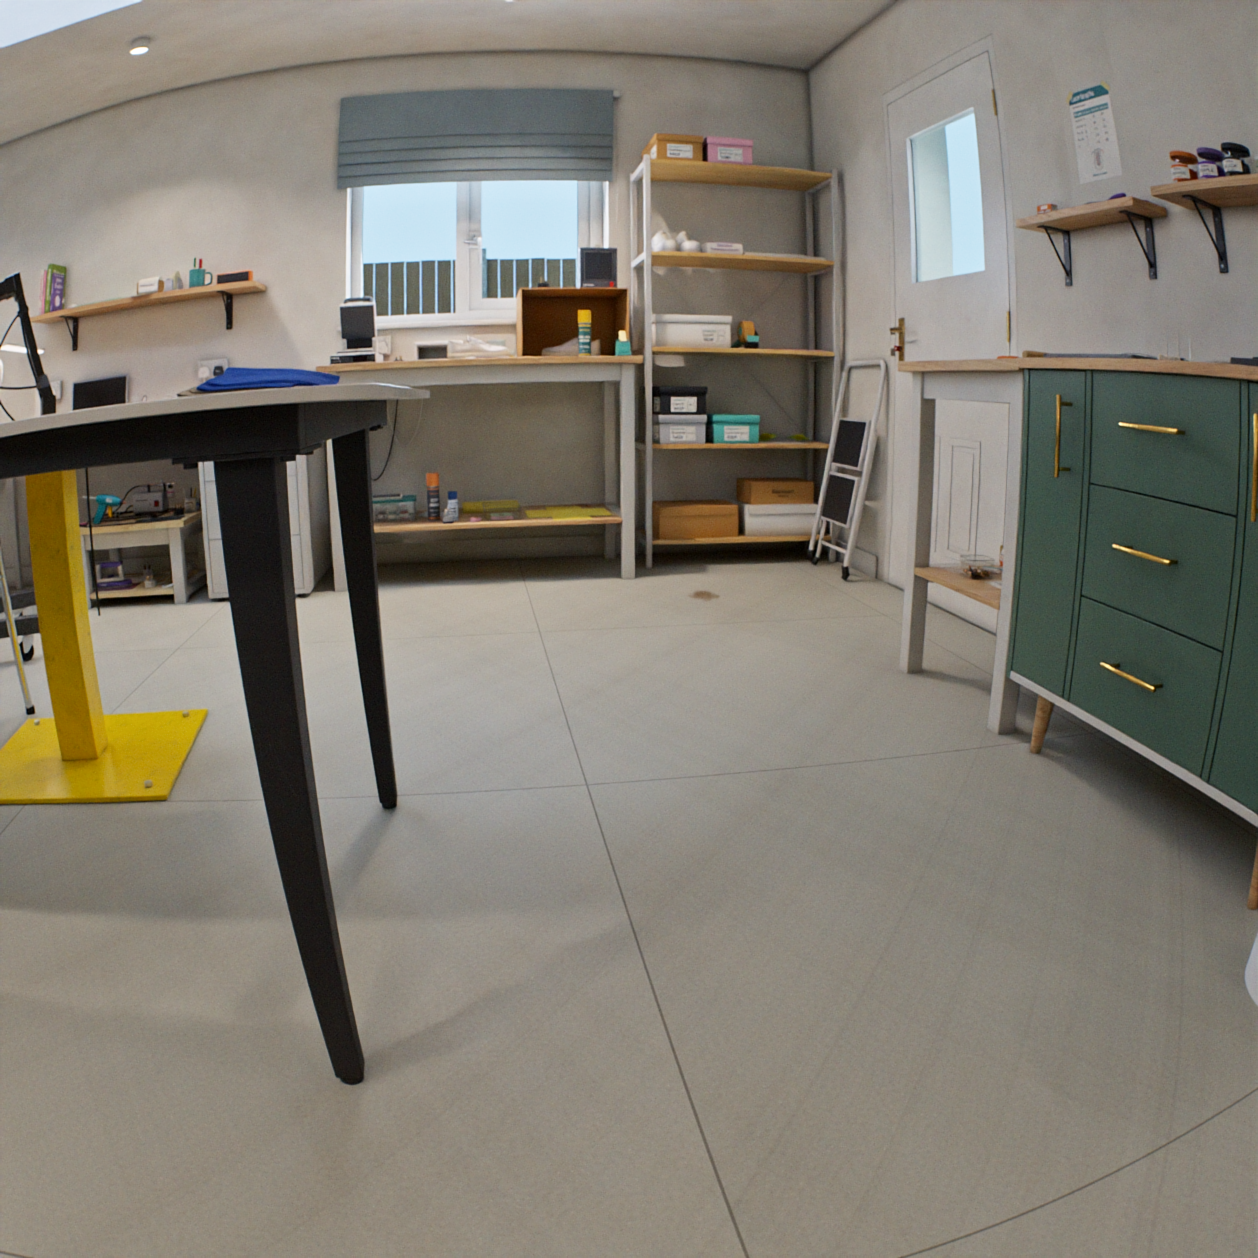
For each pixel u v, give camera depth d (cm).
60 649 173.1
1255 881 114.4
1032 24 206.0
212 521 332.3
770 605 328.0
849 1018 106.0
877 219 342.8
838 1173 79.5
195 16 258.2
